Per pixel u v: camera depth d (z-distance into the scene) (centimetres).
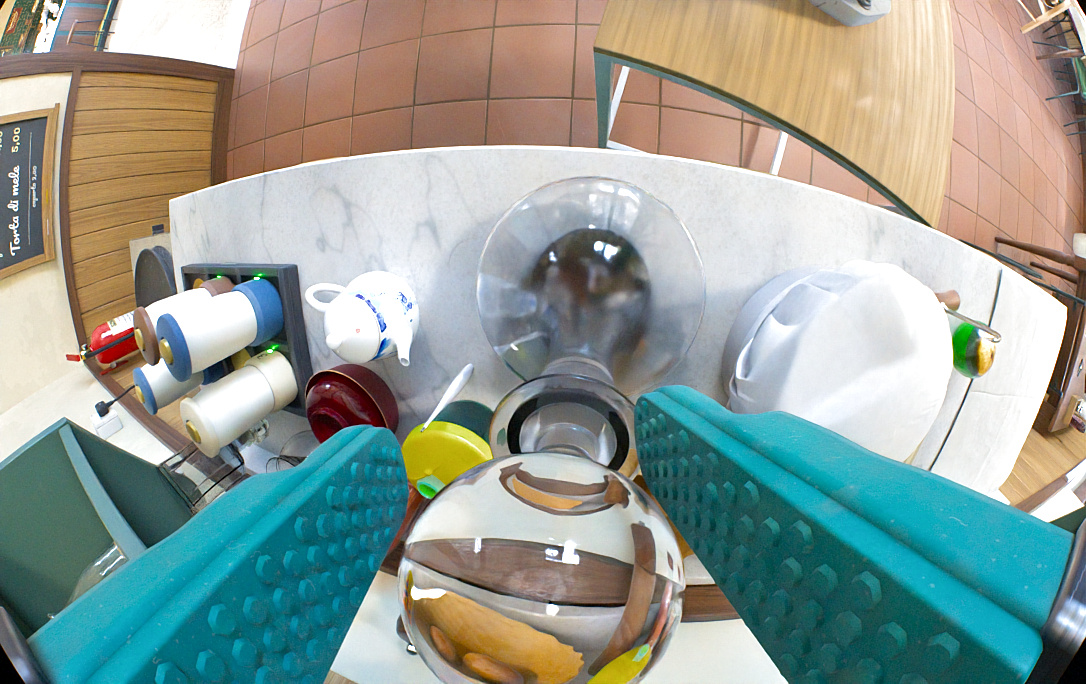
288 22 105.5
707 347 33.9
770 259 30.1
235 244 39.9
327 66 112.6
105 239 71.0
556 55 102.3
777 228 29.1
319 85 115.9
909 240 25.6
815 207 27.5
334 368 36.3
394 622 32.7
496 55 105.0
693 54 31.9
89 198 57.3
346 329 28.7
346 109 118.3
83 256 60.1
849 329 18.4
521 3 96.5
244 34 108.4
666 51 32.4
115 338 64.3
